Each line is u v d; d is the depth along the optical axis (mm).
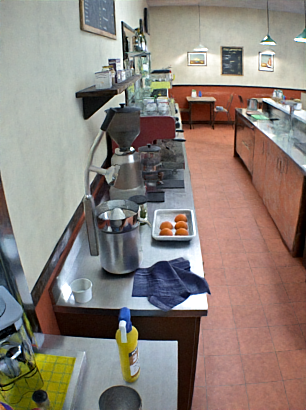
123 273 1426
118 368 1003
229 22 7359
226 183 4748
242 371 1895
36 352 1000
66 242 1448
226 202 4168
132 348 881
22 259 1023
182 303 1253
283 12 7053
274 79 7898
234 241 3323
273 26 7266
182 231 1683
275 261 2956
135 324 1275
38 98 1135
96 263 1524
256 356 1993
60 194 1415
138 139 2369
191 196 2160
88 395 905
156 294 1294
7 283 902
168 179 2455
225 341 2147
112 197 2072
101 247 1414
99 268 1488
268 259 2994
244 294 2580
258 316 2336
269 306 2421
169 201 2105
